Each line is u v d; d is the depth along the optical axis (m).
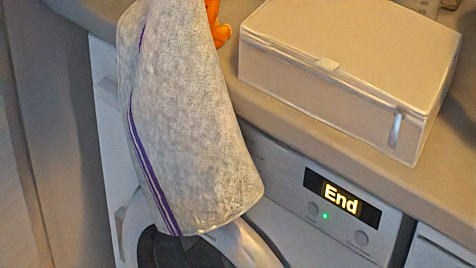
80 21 0.874
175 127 0.732
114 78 0.974
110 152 1.095
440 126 0.708
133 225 1.068
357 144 0.676
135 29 0.806
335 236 0.816
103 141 1.093
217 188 0.754
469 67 0.803
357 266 0.822
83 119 1.137
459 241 0.621
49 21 0.966
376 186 0.662
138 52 0.804
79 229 1.244
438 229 0.633
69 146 1.126
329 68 0.635
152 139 0.768
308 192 0.810
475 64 0.810
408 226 0.834
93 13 0.846
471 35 0.865
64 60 1.033
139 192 1.043
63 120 1.085
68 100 1.079
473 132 0.704
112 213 1.199
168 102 0.722
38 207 1.099
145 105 0.747
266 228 0.908
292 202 0.840
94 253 1.326
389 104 0.627
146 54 0.715
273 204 0.873
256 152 0.839
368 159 0.660
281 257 0.932
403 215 0.731
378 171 0.652
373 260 0.791
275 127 0.720
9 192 0.962
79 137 1.144
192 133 0.727
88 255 1.306
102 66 0.980
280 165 0.821
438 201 0.620
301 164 0.795
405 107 0.618
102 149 1.109
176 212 0.810
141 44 0.733
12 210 0.983
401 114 0.617
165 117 0.734
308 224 0.846
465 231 0.610
